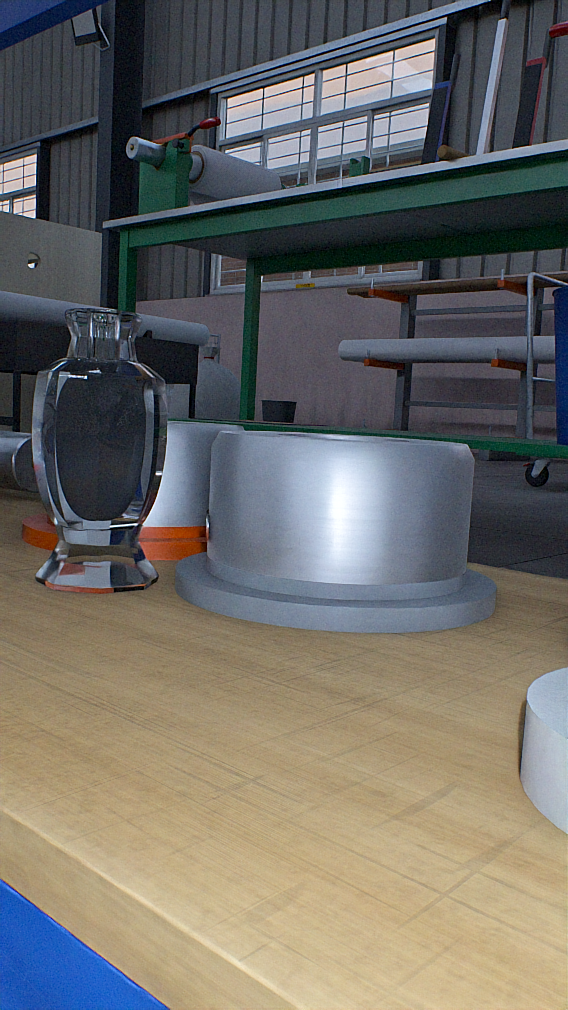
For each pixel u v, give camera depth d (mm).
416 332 7318
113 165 9534
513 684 344
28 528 615
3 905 221
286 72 8199
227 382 5743
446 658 377
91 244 5077
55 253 4910
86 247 5055
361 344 6544
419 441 495
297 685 329
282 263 2998
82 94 10620
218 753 261
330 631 413
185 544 583
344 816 224
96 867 193
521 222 2330
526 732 249
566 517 2487
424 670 357
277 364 8407
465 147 7110
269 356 8473
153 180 2567
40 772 241
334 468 422
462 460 452
